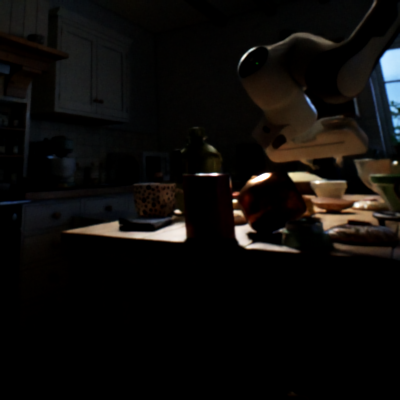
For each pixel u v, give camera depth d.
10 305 1.881
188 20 4.433
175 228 0.752
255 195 0.673
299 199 0.661
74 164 2.718
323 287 0.492
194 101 4.326
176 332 0.570
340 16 3.694
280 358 0.529
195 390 0.536
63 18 3.001
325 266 0.496
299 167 3.452
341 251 0.514
